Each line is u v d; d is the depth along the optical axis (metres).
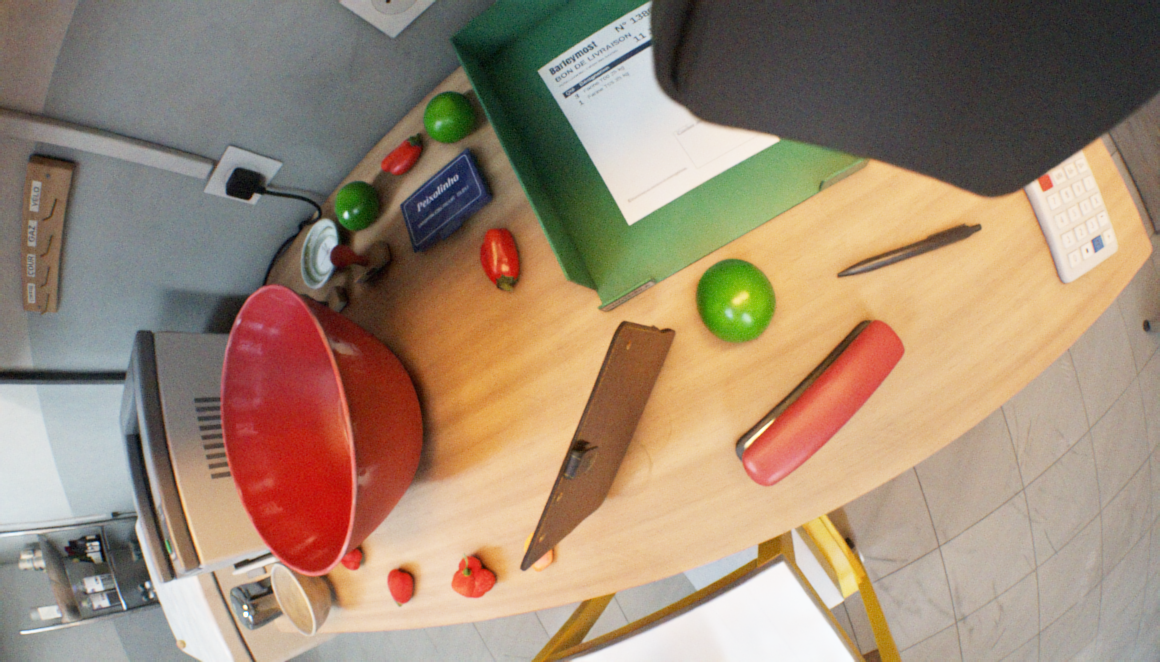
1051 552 0.573
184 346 0.459
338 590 0.520
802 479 0.293
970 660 0.637
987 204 0.230
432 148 0.457
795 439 0.246
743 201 0.317
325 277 0.513
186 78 0.258
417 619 0.450
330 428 0.490
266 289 0.345
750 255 0.317
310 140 0.439
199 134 0.326
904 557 0.803
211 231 0.458
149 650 1.470
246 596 0.518
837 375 0.243
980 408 0.233
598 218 0.367
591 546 0.361
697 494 0.327
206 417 0.450
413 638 1.459
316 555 0.347
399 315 0.463
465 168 0.416
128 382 0.425
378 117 0.468
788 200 0.302
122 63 0.186
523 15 0.387
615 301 0.342
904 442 0.260
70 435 0.544
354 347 0.330
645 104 0.350
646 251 0.349
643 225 0.350
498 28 0.392
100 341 0.445
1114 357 0.518
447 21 0.384
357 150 0.499
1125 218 0.147
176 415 0.408
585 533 0.364
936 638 0.713
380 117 0.470
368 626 0.493
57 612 0.673
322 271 0.521
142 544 1.067
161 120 0.274
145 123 0.261
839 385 0.241
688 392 0.334
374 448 0.308
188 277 0.497
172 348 0.438
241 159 0.392
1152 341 0.417
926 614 0.744
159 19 0.183
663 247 0.343
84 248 0.305
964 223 0.237
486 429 0.410
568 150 0.381
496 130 0.345
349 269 0.507
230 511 0.419
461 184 0.416
